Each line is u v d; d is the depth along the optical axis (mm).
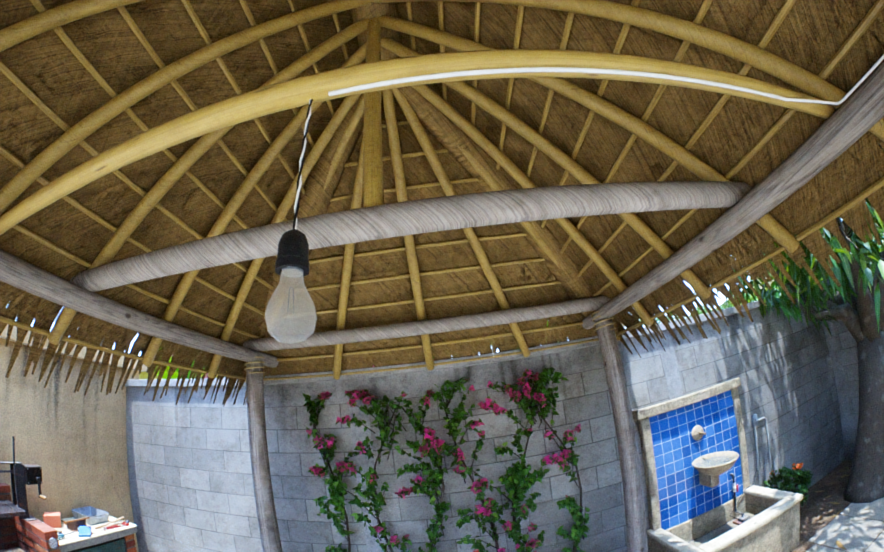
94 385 2186
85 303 883
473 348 2634
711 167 985
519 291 2444
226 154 1316
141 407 2547
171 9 701
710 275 1443
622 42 870
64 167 685
